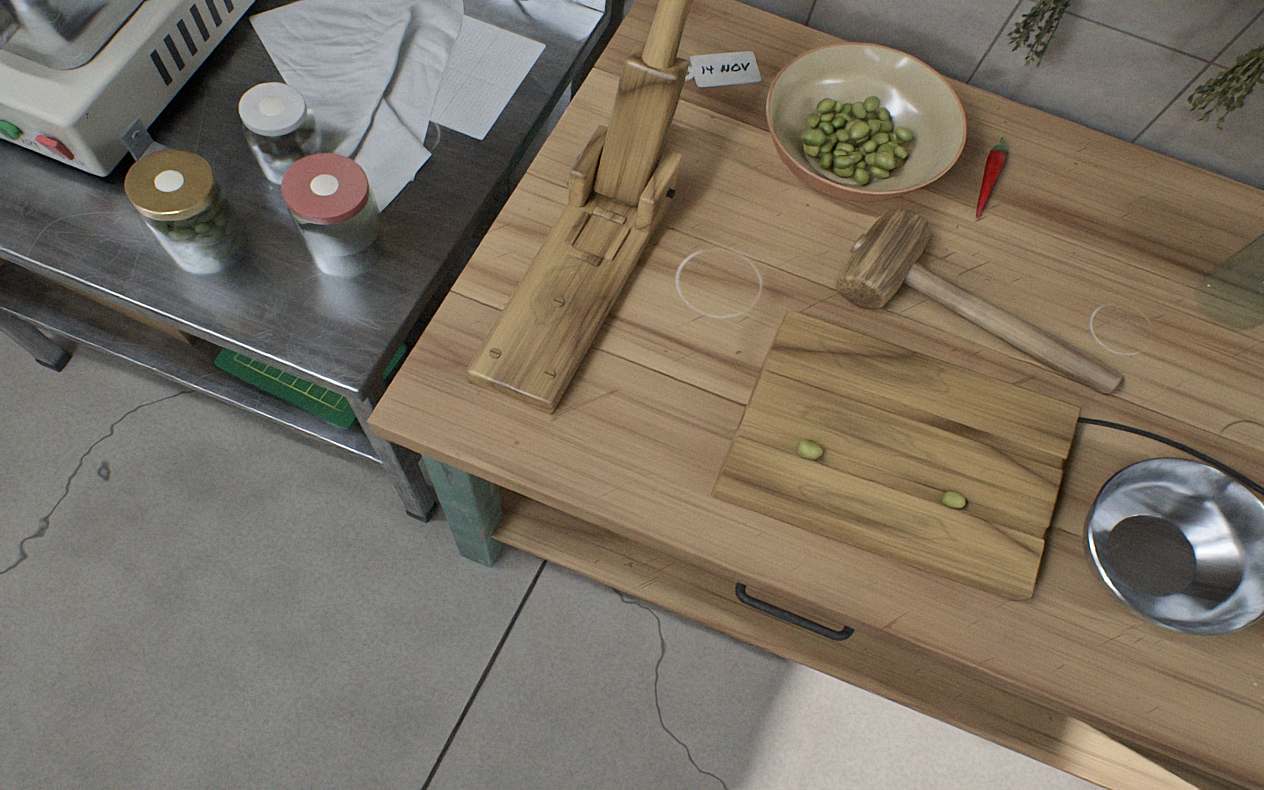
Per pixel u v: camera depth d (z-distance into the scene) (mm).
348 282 1118
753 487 965
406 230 1148
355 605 1766
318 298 1109
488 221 1744
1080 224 1145
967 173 1160
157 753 1656
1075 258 1127
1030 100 1207
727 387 1039
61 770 1636
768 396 1001
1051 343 1050
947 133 1120
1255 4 986
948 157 1096
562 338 1008
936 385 1019
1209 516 1000
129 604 1739
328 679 1717
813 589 968
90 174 1145
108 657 1705
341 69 1217
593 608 1793
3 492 1795
